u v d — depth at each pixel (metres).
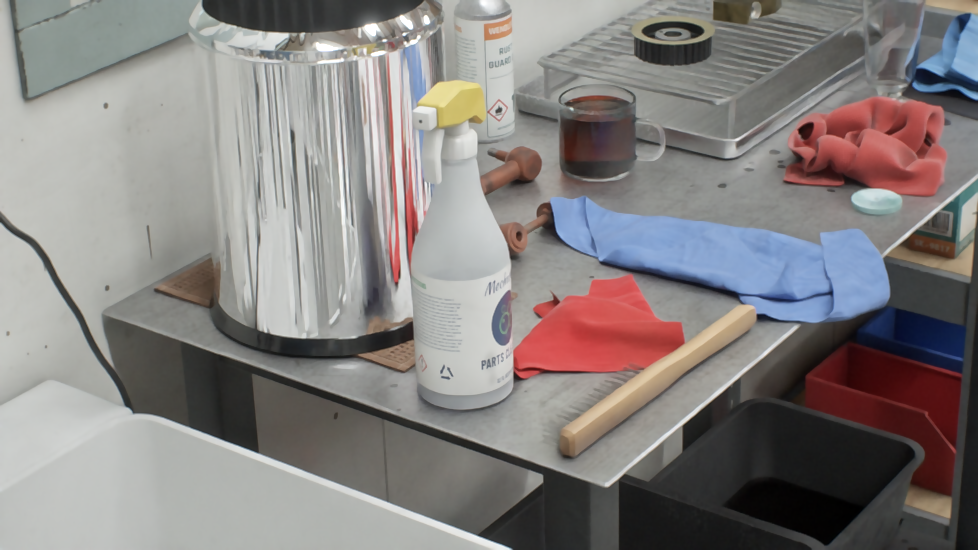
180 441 1.810
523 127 2.326
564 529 1.747
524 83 2.467
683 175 2.187
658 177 2.184
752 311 1.849
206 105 1.788
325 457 2.310
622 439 1.690
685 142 2.241
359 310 1.822
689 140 2.237
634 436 1.694
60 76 1.817
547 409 1.739
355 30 1.721
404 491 2.464
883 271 1.963
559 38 2.508
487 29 2.226
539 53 2.479
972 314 2.790
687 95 2.236
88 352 1.945
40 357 1.892
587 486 1.712
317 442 2.290
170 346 2.041
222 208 1.821
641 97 2.390
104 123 1.888
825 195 2.128
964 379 2.837
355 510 1.702
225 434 1.980
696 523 2.479
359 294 1.816
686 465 2.709
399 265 1.823
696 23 2.361
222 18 1.870
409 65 1.755
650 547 2.533
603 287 1.943
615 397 1.702
